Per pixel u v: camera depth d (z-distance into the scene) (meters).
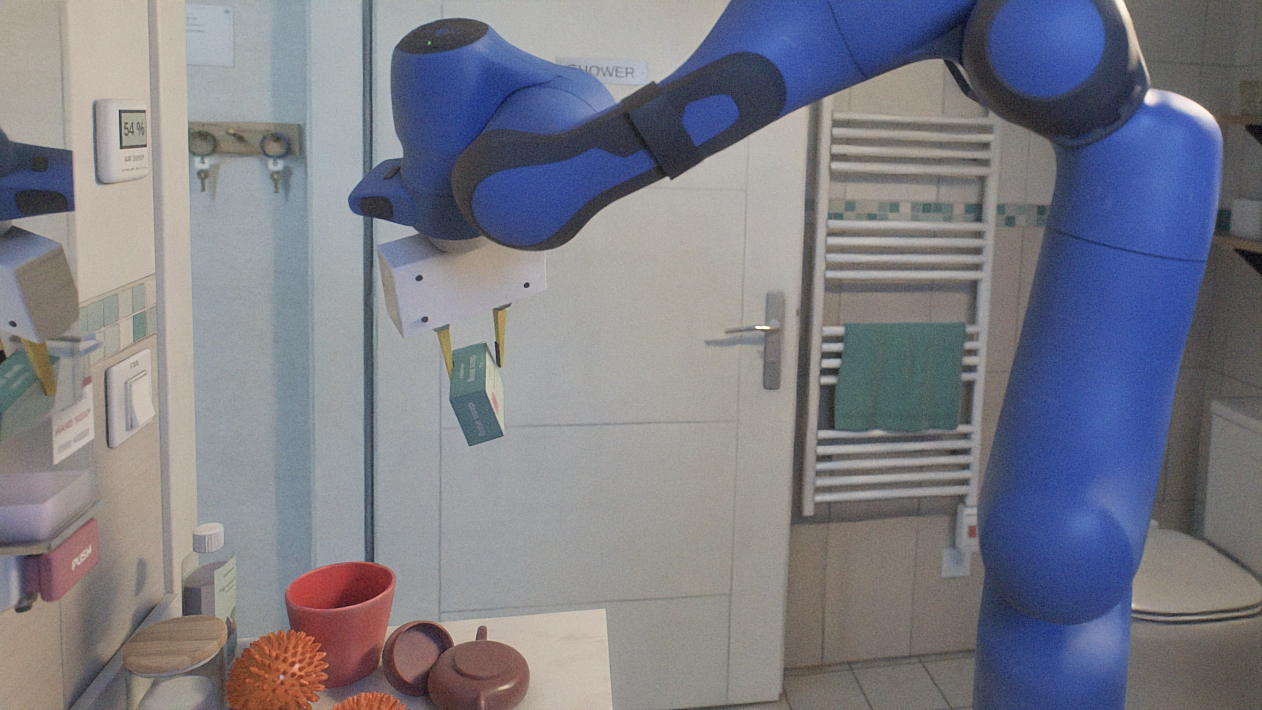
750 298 2.150
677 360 2.133
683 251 2.107
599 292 2.080
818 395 2.279
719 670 2.241
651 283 2.101
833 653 2.457
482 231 0.662
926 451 2.452
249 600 2.111
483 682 0.904
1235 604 1.986
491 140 0.643
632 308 2.099
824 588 2.429
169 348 1.005
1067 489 0.567
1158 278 0.594
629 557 2.164
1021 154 2.417
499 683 0.908
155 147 0.977
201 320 2.021
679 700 2.229
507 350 2.055
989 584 0.709
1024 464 0.592
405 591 2.072
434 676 0.909
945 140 2.270
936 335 2.310
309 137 1.957
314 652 0.902
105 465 0.877
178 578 1.041
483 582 2.104
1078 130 0.576
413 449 2.040
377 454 2.053
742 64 0.621
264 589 2.116
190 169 1.982
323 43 1.937
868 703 2.300
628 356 2.110
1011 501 0.577
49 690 0.788
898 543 2.464
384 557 2.054
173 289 1.012
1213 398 2.349
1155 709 2.058
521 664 0.945
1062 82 0.547
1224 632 1.989
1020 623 0.670
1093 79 0.546
